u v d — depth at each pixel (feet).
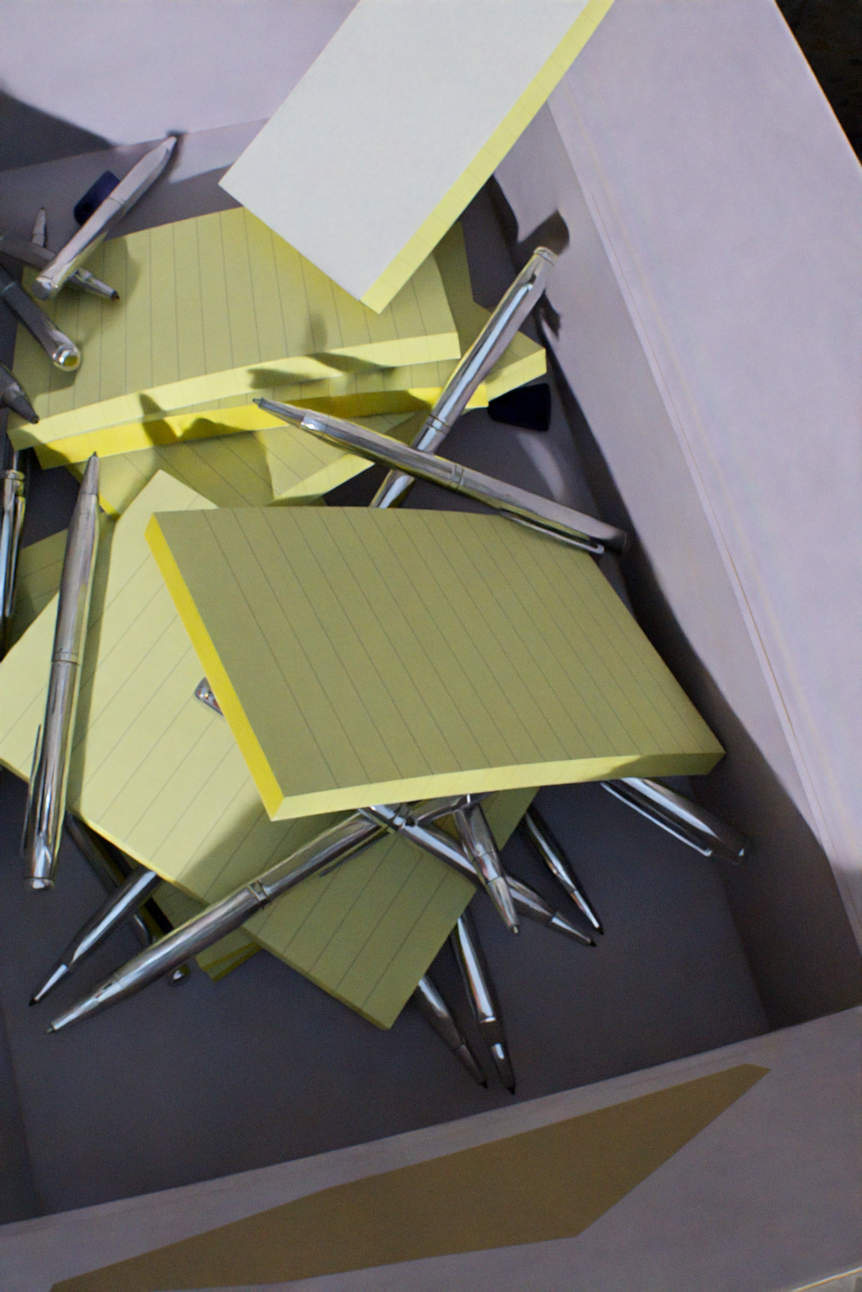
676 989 1.489
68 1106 1.419
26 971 1.472
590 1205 0.991
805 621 1.257
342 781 1.151
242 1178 1.081
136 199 1.780
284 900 1.328
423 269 1.620
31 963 1.476
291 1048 1.452
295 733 1.170
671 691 1.446
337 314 1.568
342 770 1.159
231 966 1.442
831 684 1.233
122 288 1.664
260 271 1.642
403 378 1.546
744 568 1.296
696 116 1.425
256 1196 1.054
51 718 1.305
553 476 1.732
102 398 1.525
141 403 1.532
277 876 1.303
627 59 1.483
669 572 1.489
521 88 1.490
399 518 1.439
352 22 1.680
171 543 1.281
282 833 1.348
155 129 1.899
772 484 1.301
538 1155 1.050
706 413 1.348
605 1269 0.931
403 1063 1.451
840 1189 0.961
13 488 1.529
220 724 1.368
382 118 1.603
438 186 1.522
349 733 1.191
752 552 1.295
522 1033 1.467
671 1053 1.463
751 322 1.346
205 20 1.746
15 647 1.356
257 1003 1.469
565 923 1.345
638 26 1.485
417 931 1.358
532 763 1.254
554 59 1.484
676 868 1.541
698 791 1.560
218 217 1.737
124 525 1.424
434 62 1.578
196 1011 1.464
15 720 1.329
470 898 1.384
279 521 1.357
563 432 1.757
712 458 1.335
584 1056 1.459
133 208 1.868
